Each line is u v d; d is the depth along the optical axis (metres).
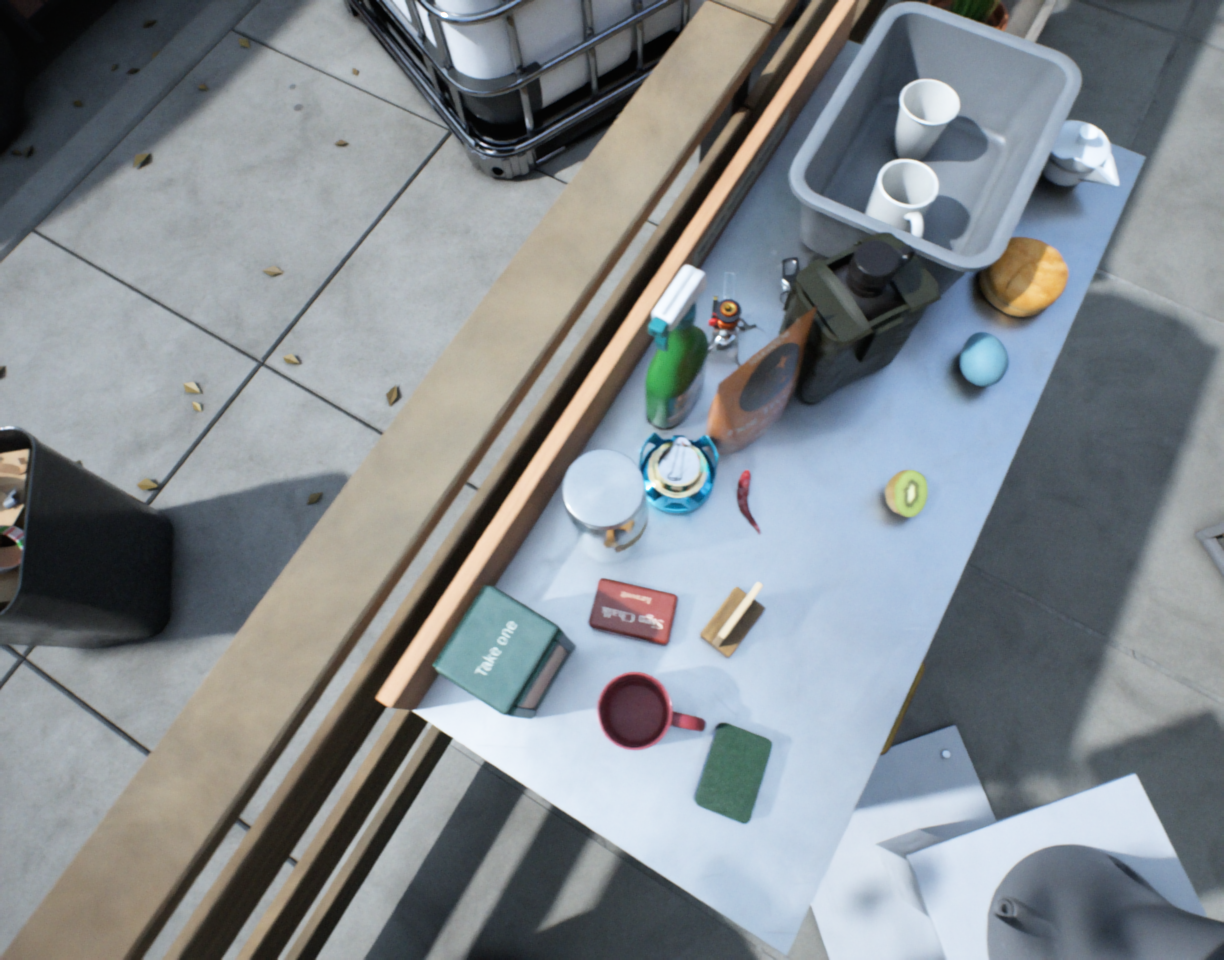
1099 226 1.093
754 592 0.826
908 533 0.951
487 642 0.776
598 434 1.010
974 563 1.793
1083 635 1.728
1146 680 1.690
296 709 0.816
